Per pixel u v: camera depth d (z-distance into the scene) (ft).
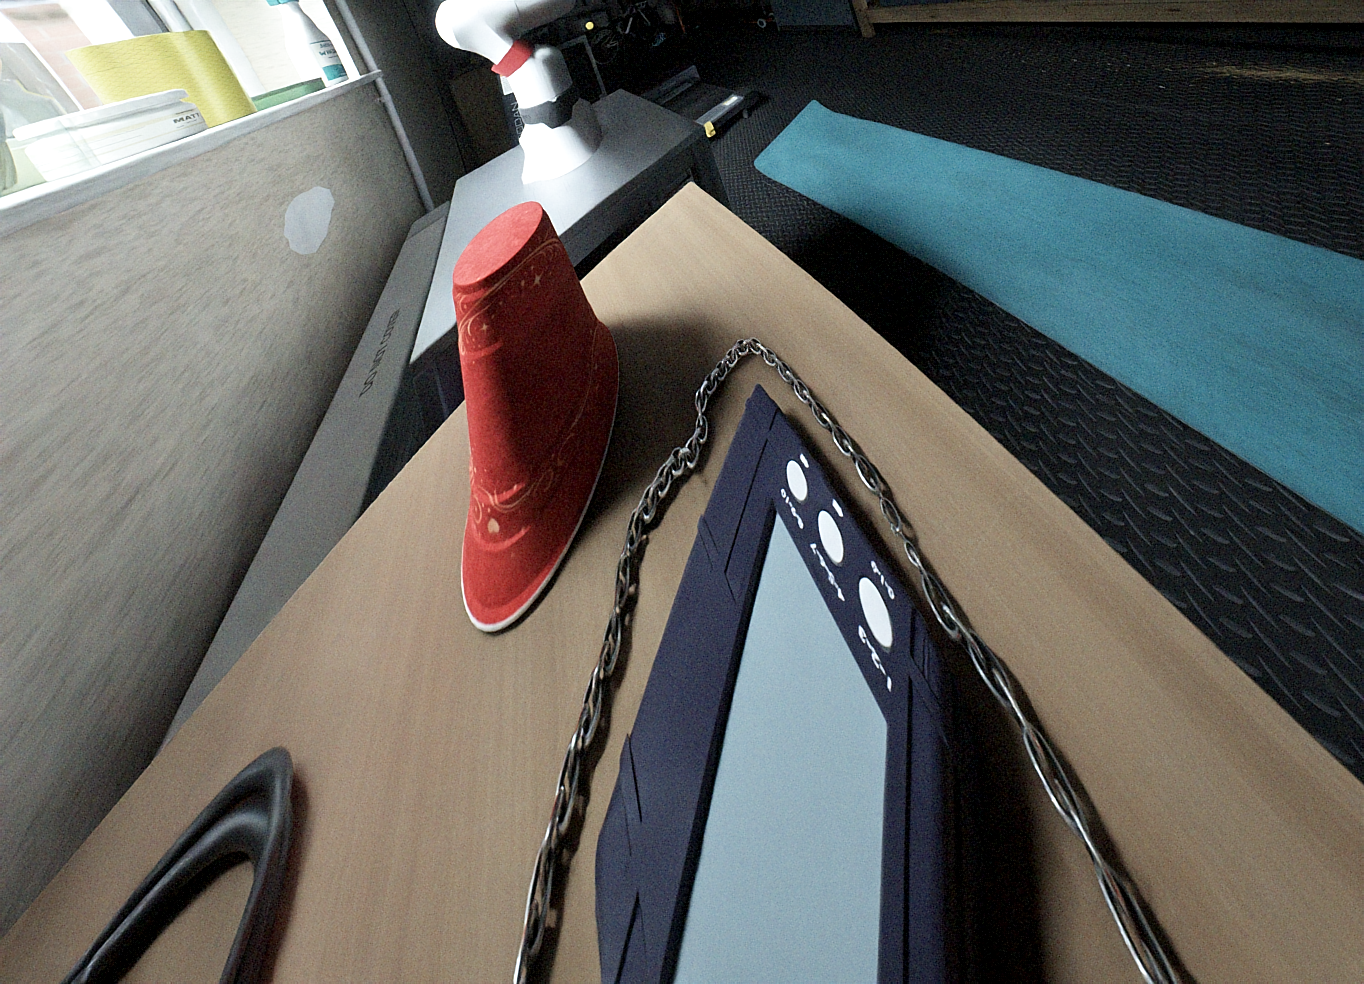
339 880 0.477
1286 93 4.296
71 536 1.043
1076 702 0.408
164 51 1.672
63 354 1.058
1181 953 0.363
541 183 1.833
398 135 3.100
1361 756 1.861
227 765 0.566
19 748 0.993
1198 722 0.403
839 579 0.426
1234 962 0.362
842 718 0.393
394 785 0.492
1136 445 2.326
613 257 0.901
